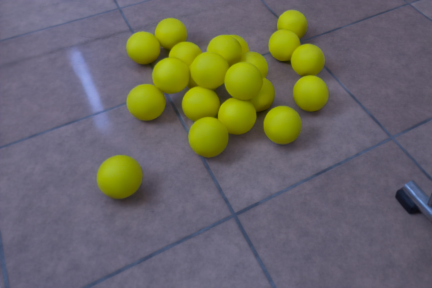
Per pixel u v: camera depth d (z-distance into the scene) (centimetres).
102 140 86.5
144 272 68.8
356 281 68.7
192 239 72.8
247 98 84.7
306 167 83.3
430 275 69.6
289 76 100.6
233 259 70.6
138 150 85.1
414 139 88.7
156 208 76.6
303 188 80.1
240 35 110.6
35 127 88.4
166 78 87.0
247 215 76.1
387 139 88.5
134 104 86.2
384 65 104.1
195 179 80.9
